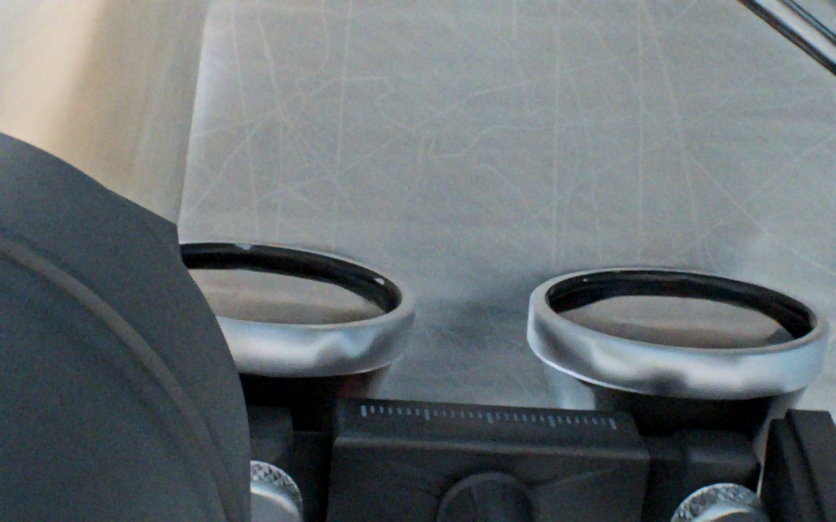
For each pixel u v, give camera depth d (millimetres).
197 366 76
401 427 208
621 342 217
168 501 65
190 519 67
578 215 249
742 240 252
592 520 211
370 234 247
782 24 203
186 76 157
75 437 61
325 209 245
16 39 126
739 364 215
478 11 239
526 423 212
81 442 61
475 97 243
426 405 214
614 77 244
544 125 245
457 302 251
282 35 238
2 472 56
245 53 238
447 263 249
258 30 237
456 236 248
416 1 238
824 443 209
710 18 242
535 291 237
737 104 246
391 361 220
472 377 255
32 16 135
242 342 209
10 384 61
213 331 83
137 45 141
